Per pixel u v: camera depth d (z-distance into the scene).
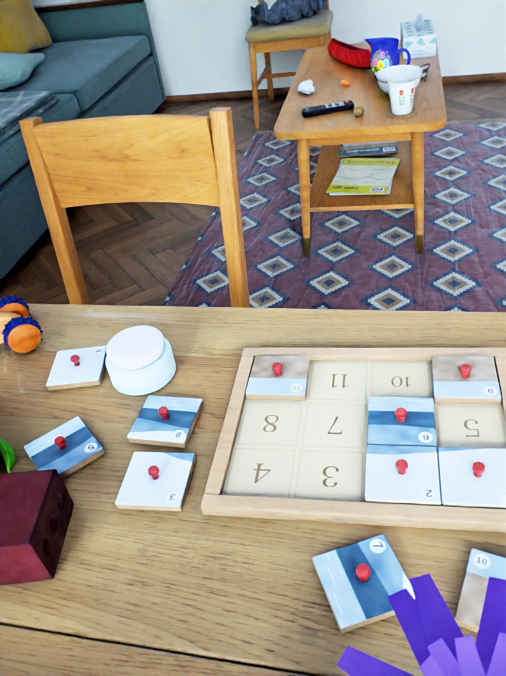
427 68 2.174
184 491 0.563
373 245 2.263
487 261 2.088
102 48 3.248
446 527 0.504
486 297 1.941
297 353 0.683
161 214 2.699
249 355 0.691
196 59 3.679
